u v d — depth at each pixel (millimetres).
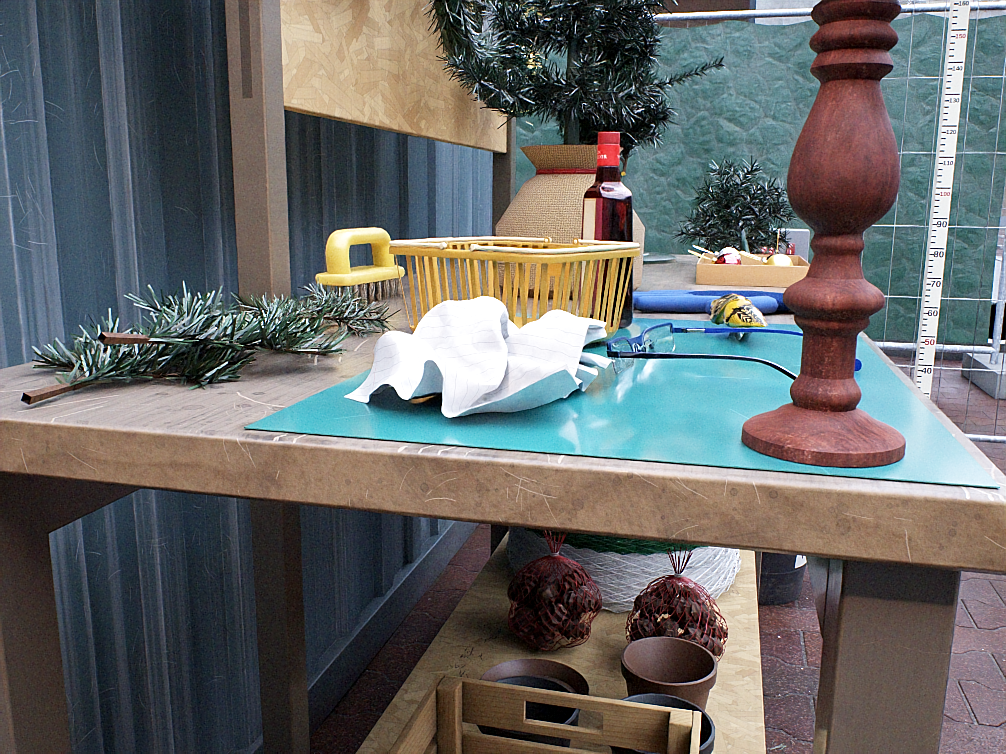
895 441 404
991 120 4453
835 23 383
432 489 421
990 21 4353
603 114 1042
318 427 455
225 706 1358
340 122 1598
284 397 528
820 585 480
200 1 1177
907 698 403
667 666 1303
